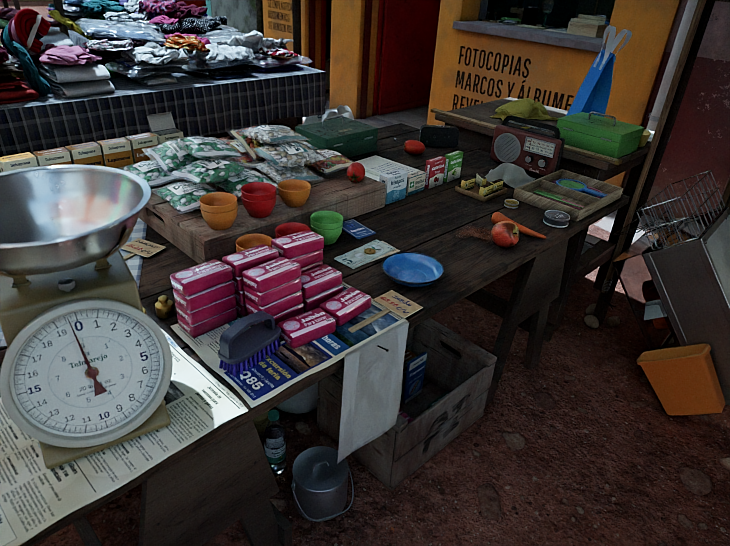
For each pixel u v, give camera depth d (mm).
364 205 1524
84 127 2316
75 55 2281
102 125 2377
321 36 5312
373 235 1431
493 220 1513
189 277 981
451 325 2302
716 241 1819
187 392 894
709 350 1762
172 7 3561
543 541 1467
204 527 1032
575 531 1496
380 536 1450
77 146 1457
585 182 1824
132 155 1560
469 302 2466
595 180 1798
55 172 809
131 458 775
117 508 1479
